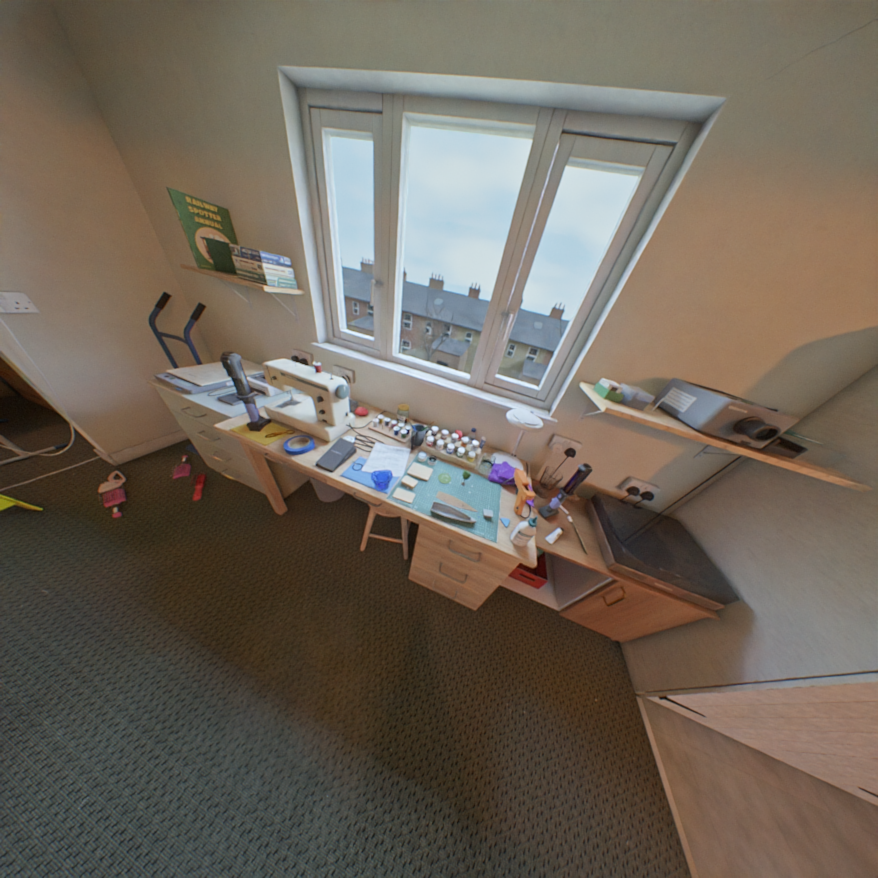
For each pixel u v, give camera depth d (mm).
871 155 467
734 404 550
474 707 827
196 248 937
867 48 414
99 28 787
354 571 1136
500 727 798
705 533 904
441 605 1090
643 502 1105
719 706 754
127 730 637
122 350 1221
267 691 756
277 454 820
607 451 1026
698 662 784
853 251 537
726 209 568
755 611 692
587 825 665
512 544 705
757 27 437
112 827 527
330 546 1214
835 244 541
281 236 984
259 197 925
